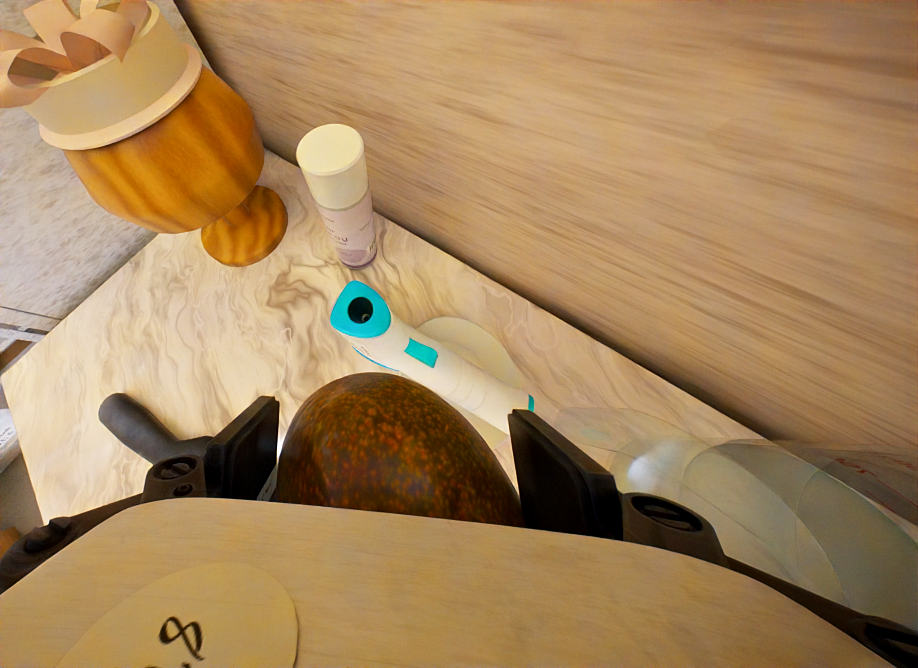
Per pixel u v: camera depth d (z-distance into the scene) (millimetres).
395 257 349
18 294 344
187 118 211
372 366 291
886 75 94
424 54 196
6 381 346
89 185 221
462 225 315
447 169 265
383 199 392
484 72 179
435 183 292
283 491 90
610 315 265
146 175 210
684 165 147
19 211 310
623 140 156
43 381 338
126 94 181
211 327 340
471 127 214
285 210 401
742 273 166
